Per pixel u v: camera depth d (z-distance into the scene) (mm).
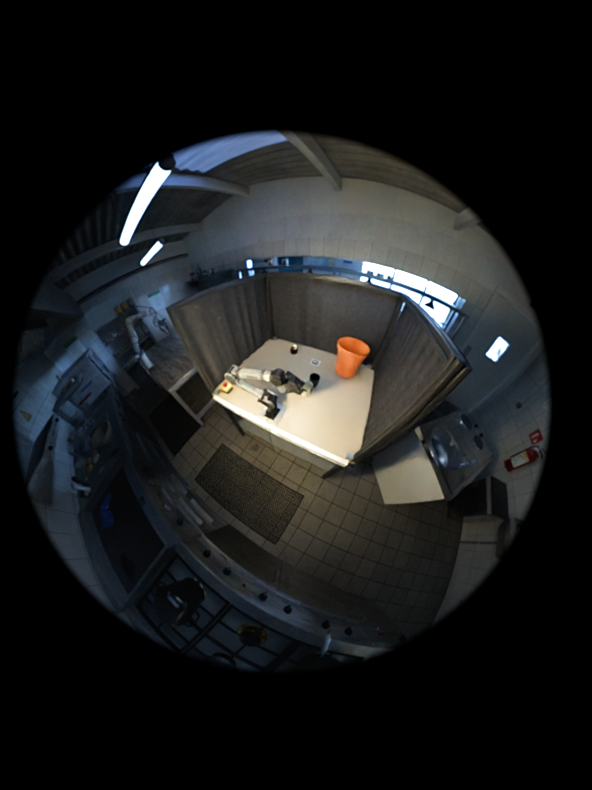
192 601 237
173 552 421
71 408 820
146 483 691
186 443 1752
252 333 1288
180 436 1818
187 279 2423
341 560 894
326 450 805
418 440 821
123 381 2174
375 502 1208
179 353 1662
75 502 360
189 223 1242
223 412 2047
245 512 1257
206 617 233
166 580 330
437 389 236
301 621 257
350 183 461
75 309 624
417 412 319
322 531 1106
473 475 500
